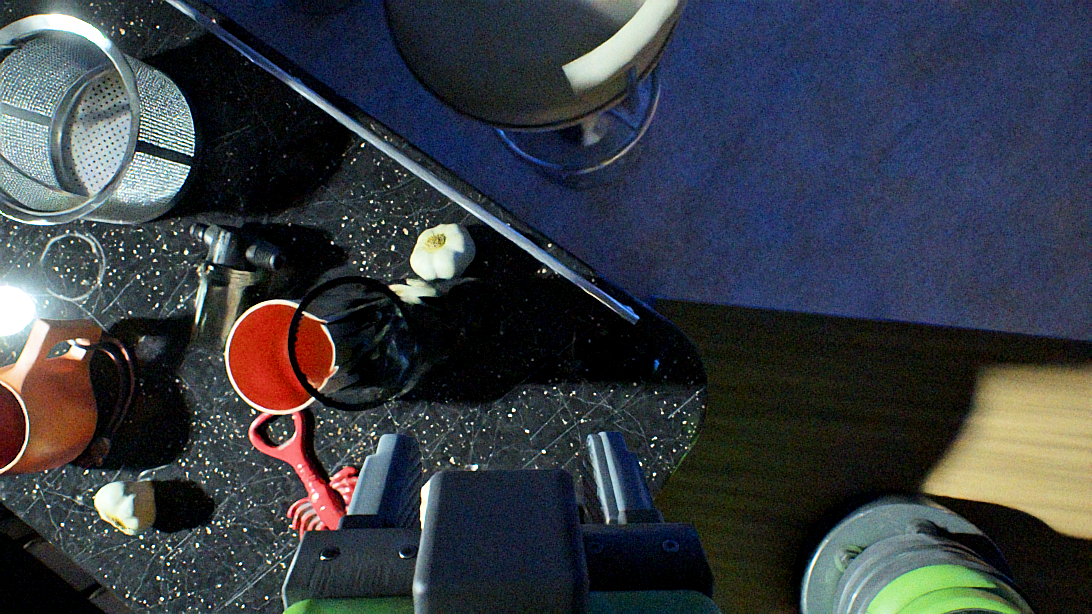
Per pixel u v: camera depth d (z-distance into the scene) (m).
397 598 0.150
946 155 1.444
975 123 1.435
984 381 0.648
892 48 1.455
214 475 0.590
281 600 0.583
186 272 0.591
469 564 0.129
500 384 0.556
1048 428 0.641
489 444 0.558
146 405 0.598
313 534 0.168
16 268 0.613
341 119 0.544
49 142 0.595
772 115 1.489
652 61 0.814
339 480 0.570
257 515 0.585
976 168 1.436
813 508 0.669
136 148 0.513
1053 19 1.414
